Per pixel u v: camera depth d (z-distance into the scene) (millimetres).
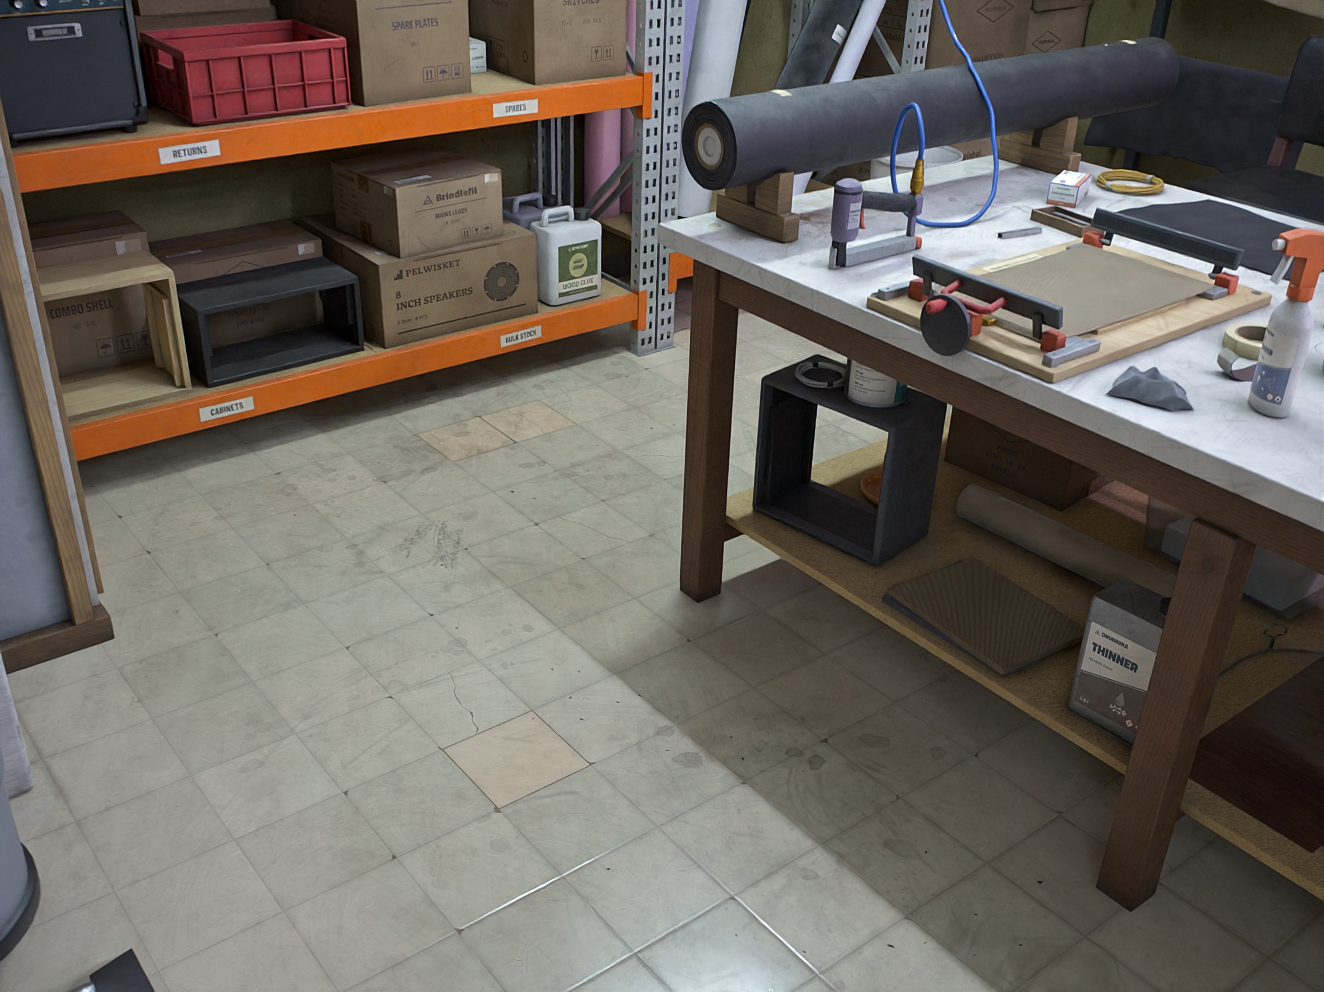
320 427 3610
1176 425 1808
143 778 2351
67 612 2662
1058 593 2611
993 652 2385
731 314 2601
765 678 2668
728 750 2468
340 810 2295
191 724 2486
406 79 3331
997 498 2787
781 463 2868
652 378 3970
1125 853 2112
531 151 4278
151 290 3258
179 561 2988
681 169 4285
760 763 2438
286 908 2095
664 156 3868
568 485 3361
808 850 2244
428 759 2420
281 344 3563
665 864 2205
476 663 2683
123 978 1933
